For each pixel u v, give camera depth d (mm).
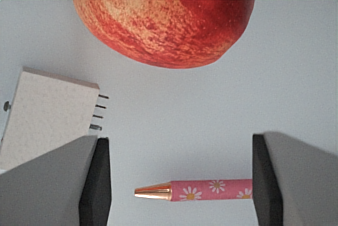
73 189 122
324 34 438
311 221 105
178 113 434
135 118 430
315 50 439
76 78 420
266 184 131
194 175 444
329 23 437
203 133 439
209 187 431
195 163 442
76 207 124
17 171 132
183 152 440
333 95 447
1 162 405
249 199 453
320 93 445
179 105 433
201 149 441
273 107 443
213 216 452
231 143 443
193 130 438
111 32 352
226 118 439
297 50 437
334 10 435
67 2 409
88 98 405
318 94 445
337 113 450
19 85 397
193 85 432
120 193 439
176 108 433
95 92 405
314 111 447
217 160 444
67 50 415
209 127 439
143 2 338
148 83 427
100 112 426
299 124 448
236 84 436
